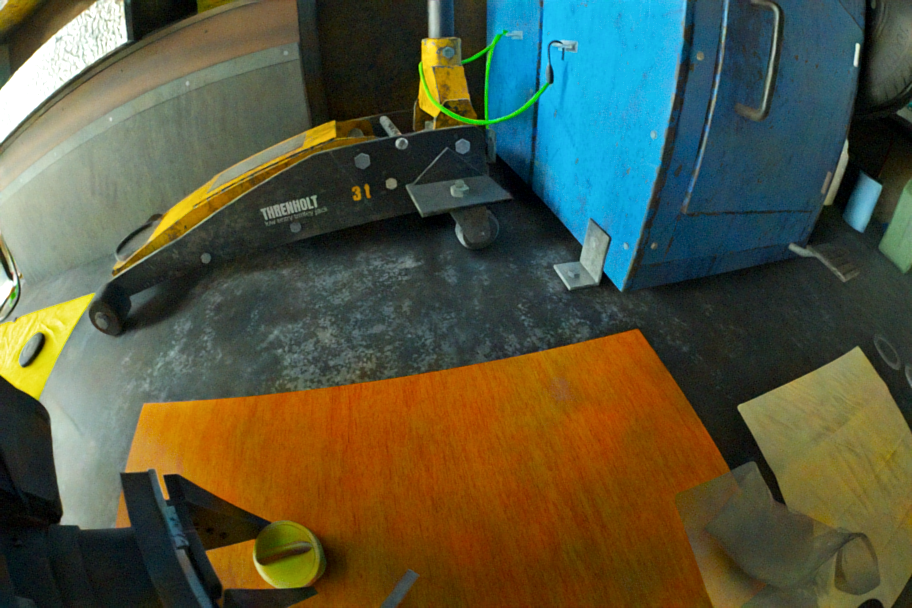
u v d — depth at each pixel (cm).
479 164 49.3
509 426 29.1
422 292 43.2
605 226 40.1
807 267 48.4
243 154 54.0
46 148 32.2
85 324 37.0
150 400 28.6
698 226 34.9
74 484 17.4
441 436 28.4
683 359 34.0
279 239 45.3
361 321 39.3
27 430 6.0
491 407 30.6
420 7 60.7
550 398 31.2
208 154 51.4
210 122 47.8
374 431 28.6
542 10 41.4
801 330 35.9
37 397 23.5
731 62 21.6
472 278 45.2
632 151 31.9
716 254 39.3
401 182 47.0
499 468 26.1
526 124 57.1
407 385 32.5
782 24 15.3
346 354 35.5
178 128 45.9
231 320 39.1
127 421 25.8
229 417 28.4
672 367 33.3
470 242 48.6
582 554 20.1
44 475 5.9
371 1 57.3
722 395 29.9
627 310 40.3
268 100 49.2
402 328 38.5
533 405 30.7
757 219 36.8
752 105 24.9
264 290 43.7
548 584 18.5
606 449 26.8
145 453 23.4
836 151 31.6
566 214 49.6
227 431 27.2
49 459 7.0
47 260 46.4
